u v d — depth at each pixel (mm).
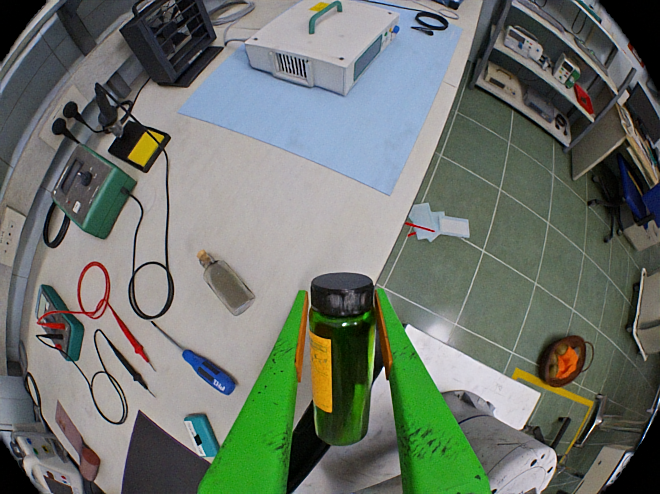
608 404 907
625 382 907
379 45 423
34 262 411
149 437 322
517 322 1172
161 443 320
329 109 434
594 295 1150
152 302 376
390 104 432
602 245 1217
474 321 1192
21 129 242
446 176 1365
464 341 1174
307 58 382
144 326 368
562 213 1287
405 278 1259
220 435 327
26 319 378
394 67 456
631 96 481
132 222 409
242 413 77
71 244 411
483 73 1435
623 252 1184
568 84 940
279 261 381
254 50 408
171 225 403
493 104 1481
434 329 1198
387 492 250
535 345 1132
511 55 1047
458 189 1346
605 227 1243
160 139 426
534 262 1234
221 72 476
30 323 375
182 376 349
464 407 395
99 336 366
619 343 1028
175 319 369
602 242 1221
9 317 328
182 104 464
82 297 384
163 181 423
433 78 447
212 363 353
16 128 222
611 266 1175
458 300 1221
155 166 432
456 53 471
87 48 285
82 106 350
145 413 335
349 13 409
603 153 925
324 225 390
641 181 880
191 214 405
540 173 1352
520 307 1188
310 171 410
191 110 455
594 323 1108
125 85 467
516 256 1249
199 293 376
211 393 343
